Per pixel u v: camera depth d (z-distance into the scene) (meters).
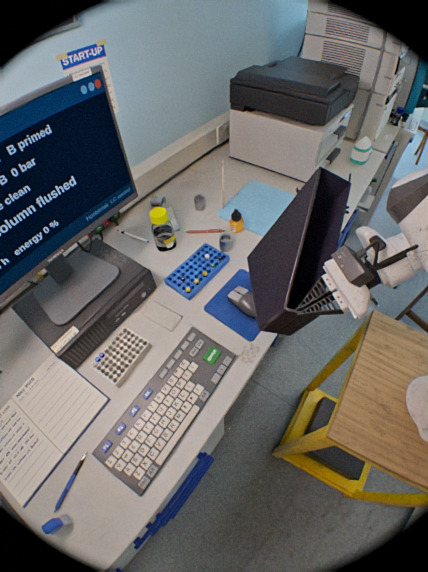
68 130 0.467
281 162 1.071
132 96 0.822
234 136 1.114
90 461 0.532
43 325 0.627
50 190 0.497
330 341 1.629
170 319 0.730
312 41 1.091
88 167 0.542
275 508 1.142
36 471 0.507
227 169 1.161
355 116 1.230
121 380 0.621
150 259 0.864
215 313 0.735
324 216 0.633
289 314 0.570
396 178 2.655
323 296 0.544
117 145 0.573
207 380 0.619
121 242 0.915
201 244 0.897
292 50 1.452
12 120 0.378
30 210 0.482
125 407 0.600
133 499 0.491
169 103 0.961
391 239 0.477
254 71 0.917
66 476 0.513
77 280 0.690
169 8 0.732
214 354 0.649
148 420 0.567
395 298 1.792
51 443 0.543
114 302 0.660
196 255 0.837
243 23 1.026
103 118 0.512
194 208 1.009
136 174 0.951
